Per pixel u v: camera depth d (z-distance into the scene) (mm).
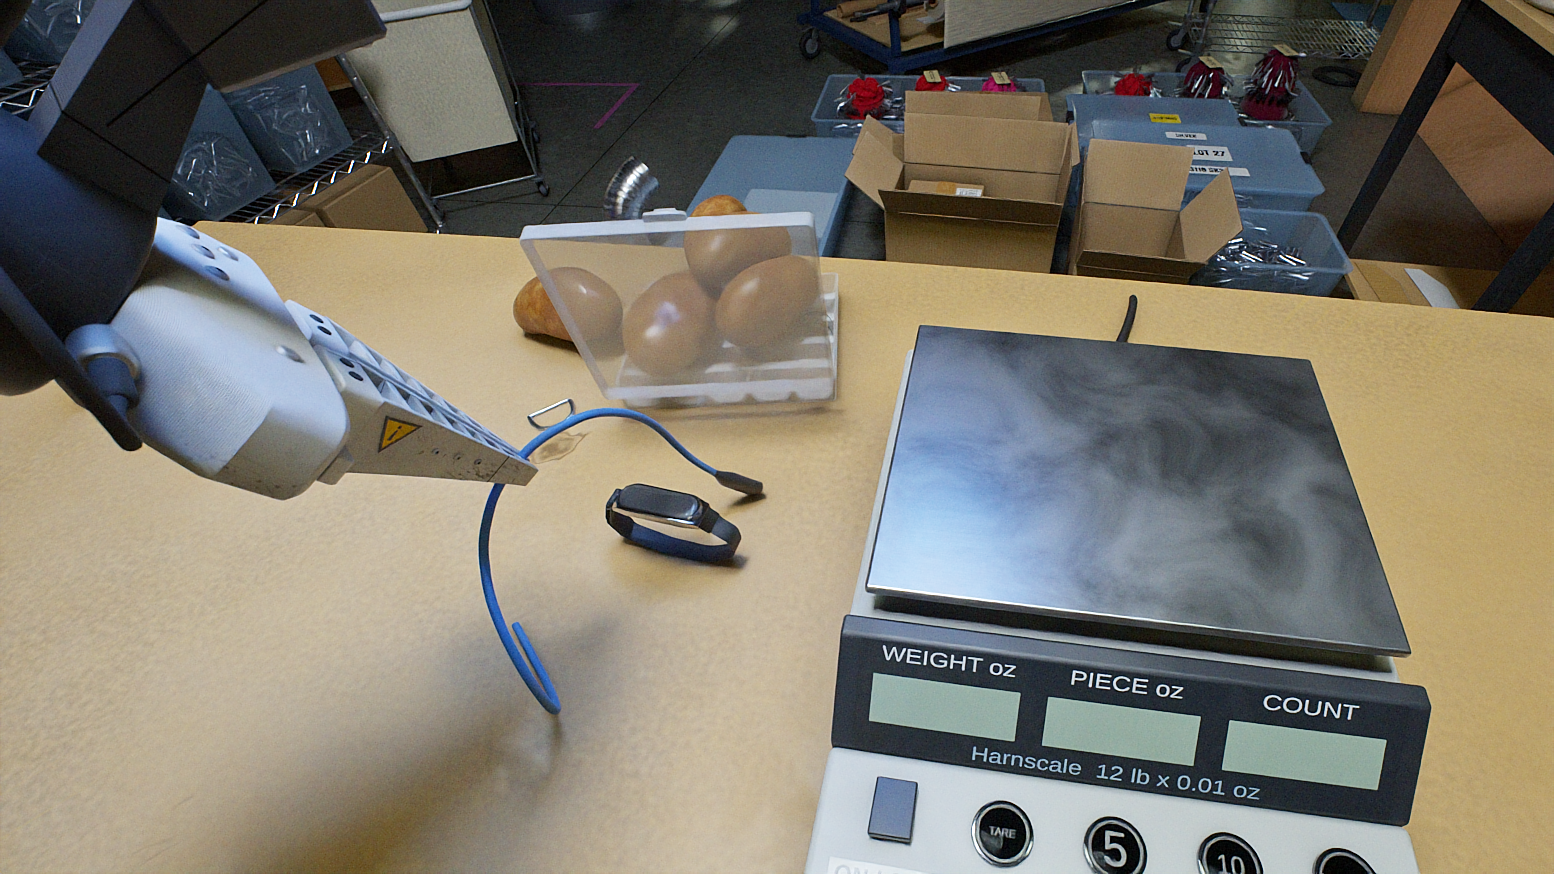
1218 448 342
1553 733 332
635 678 361
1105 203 1693
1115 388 372
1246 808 277
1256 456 339
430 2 2352
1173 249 1678
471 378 519
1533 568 393
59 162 145
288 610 390
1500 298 1220
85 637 380
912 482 332
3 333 140
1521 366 507
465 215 2437
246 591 399
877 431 474
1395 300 1752
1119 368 382
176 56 147
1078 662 282
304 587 400
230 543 422
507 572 405
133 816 318
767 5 3926
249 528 430
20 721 349
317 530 428
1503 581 388
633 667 365
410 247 643
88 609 392
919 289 579
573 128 2890
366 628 382
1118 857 264
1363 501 428
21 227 136
